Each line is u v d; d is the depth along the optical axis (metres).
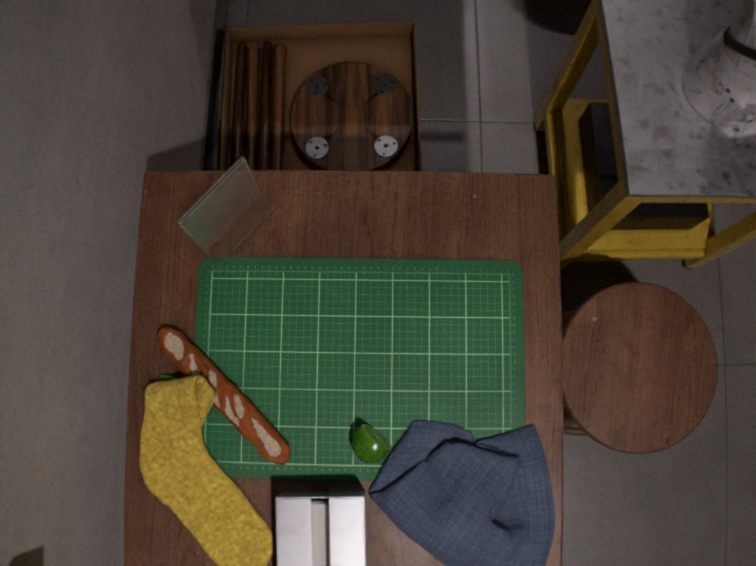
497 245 1.003
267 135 1.724
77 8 0.907
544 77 1.780
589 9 1.226
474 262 0.997
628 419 1.183
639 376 1.196
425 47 1.797
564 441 1.617
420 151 1.666
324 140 1.720
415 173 1.023
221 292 0.993
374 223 1.011
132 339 0.984
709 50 1.049
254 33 1.758
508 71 1.783
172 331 0.962
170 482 0.942
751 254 1.692
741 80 0.994
